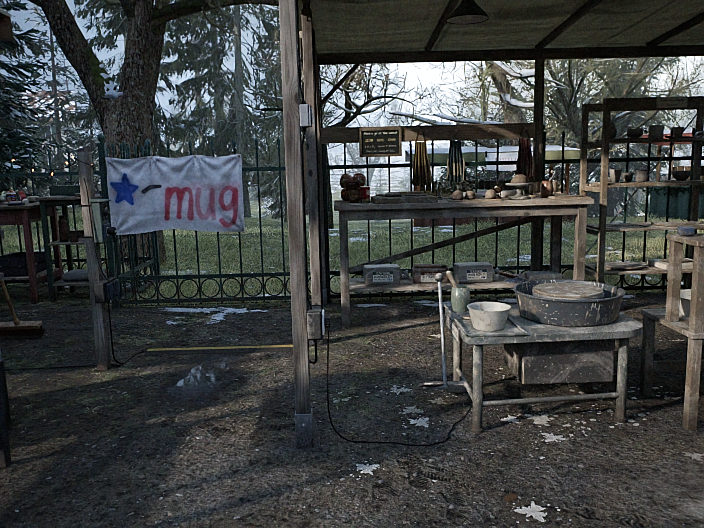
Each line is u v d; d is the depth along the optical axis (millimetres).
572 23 4128
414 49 4864
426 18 4074
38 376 3526
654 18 4138
